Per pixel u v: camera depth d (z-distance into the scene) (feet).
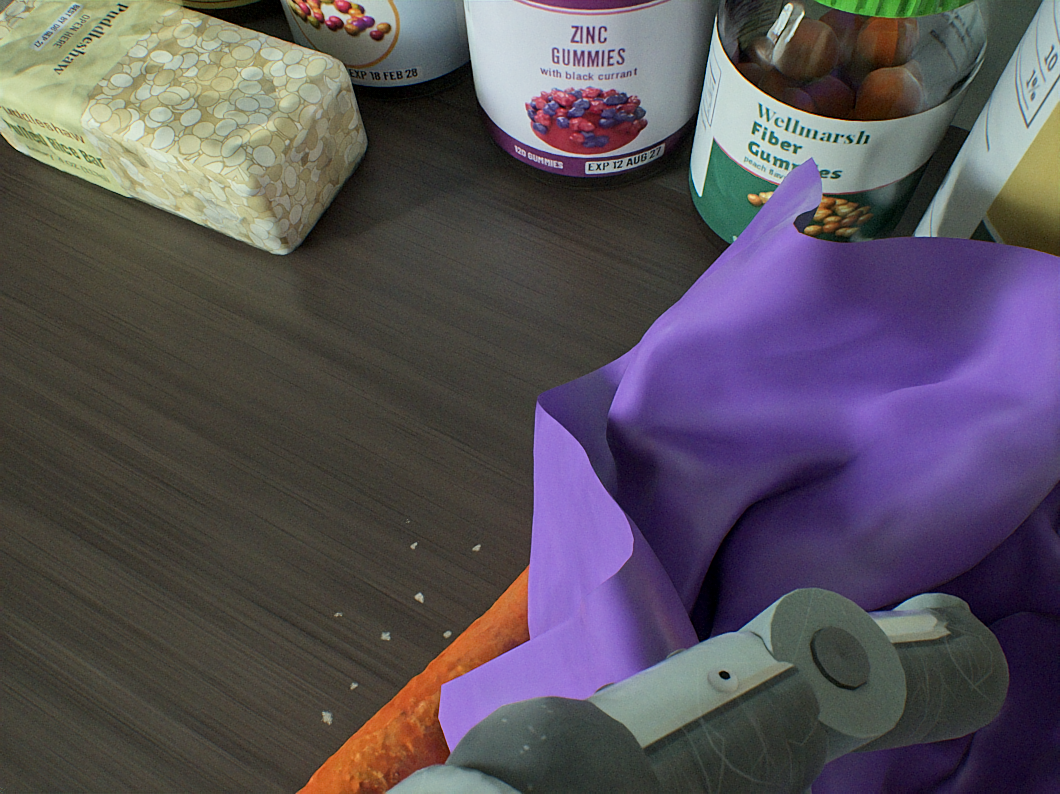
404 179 0.924
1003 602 0.603
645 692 0.236
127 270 0.888
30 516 0.772
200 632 0.718
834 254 0.483
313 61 0.824
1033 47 0.562
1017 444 0.468
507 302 0.848
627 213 0.890
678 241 0.871
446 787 0.198
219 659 0.707
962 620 0.295
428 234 0.890
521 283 0.858
